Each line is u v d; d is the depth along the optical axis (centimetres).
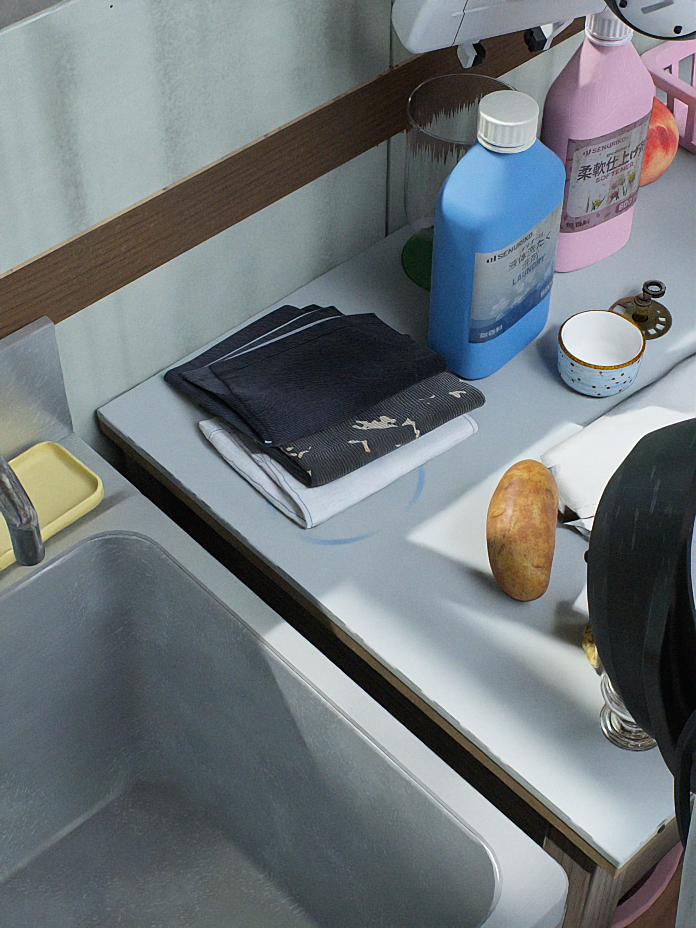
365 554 114.9
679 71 158.2
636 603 44.7
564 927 111.5
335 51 122.3
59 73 104.0
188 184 118.6
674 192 144.6
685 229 140.9
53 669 120.7
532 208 117.5
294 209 129.6
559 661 108.3
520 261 120.4
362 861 114.4
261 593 124.4
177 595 116.2
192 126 115.7
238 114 118.5
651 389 124.4
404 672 107.7
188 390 124.6
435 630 110.1
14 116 103.3
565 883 96.5
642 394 124.1
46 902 129.2
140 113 111.2
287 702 110.5
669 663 43.5
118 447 130.8
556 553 115.0
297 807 118.8
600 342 129.1
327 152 128.2
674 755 44.0
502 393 126.4
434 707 106.4
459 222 116.3
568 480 118.2
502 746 103.6
